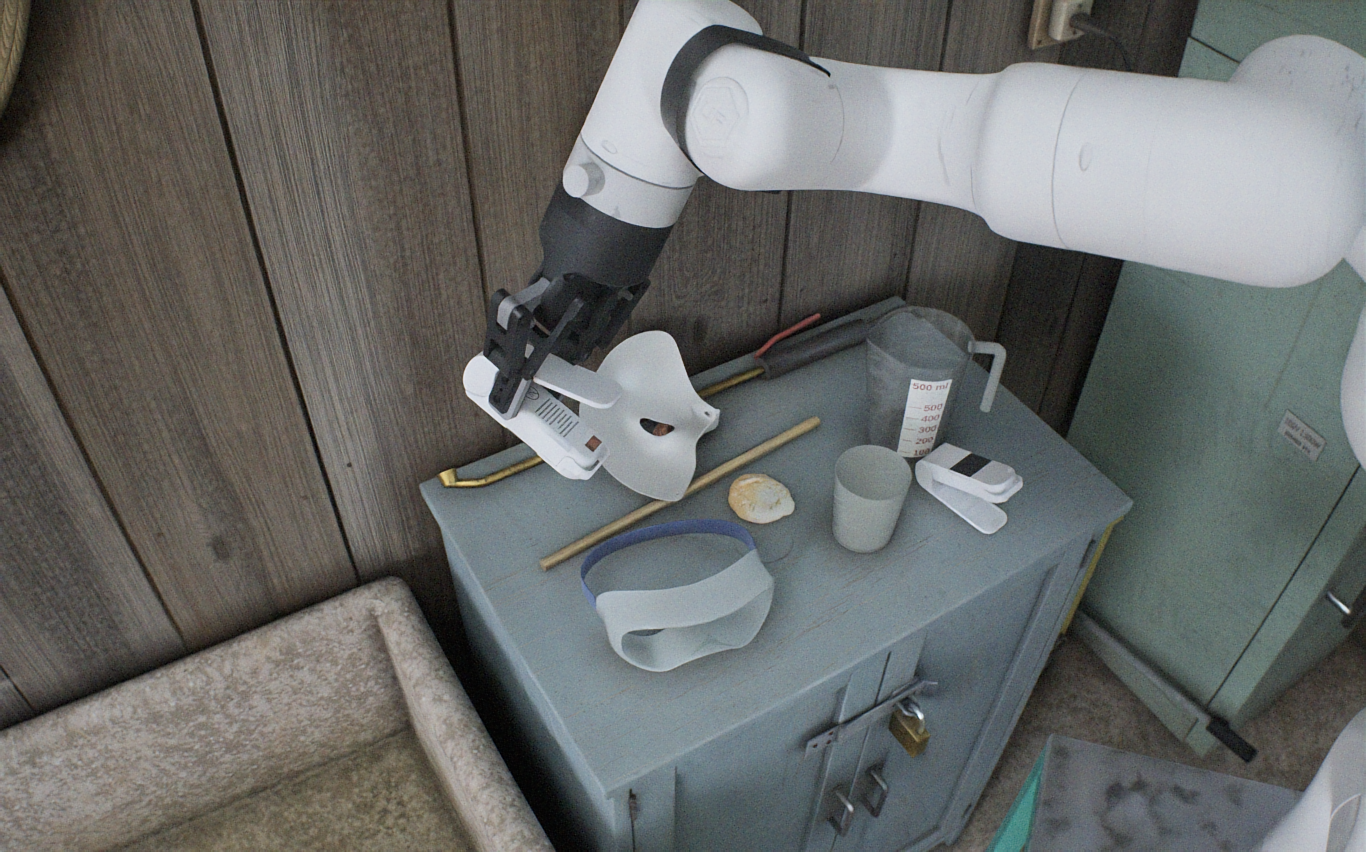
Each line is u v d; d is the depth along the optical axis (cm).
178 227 84.2
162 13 73.1
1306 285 127.0
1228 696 163.2
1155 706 180.5
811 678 95.9
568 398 119.2
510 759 141.6
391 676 123.8
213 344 92.5
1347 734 58.3
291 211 88.8
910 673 109.4
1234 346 141.2
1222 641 161.0
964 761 143.8
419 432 111.5
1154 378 157.1
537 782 127.9
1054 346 167.5
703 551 106.7
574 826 116.4
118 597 103.4
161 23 73.5
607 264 66.0
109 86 74.3
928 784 141.7
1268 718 182.1
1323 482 134.3
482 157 94.7
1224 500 152.0
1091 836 81.5
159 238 83.9
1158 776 85.0
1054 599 119.0
